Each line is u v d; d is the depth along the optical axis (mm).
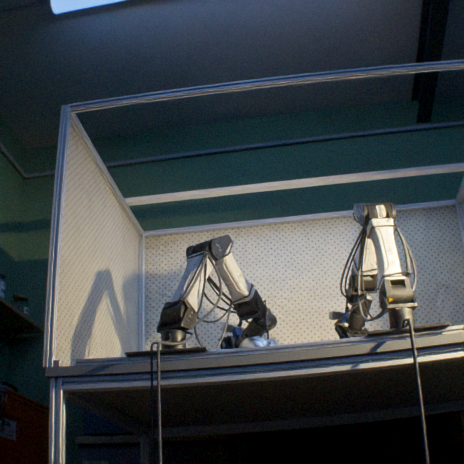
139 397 1800
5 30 2982
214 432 2284
